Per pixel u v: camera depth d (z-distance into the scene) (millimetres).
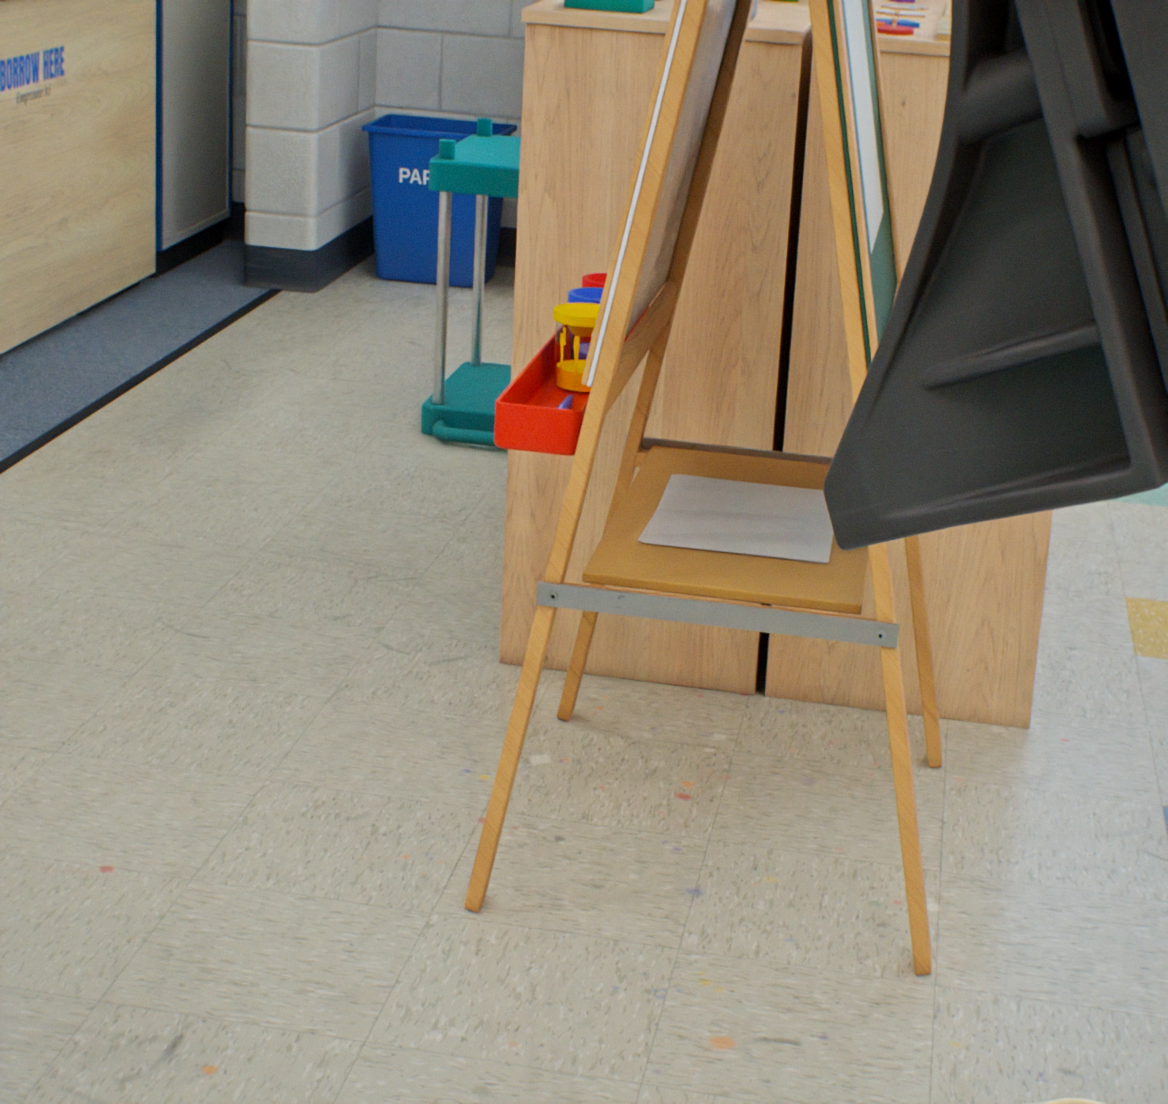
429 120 6337
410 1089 2350
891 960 2682
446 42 6399
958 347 398
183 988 2518
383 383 5148
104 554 3901
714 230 3298
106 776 3037
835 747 3288
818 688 3442
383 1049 2422
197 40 6208
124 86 5647
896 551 3368
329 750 3165
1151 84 344
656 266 2922
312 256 6002
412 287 6168
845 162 2431
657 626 3463
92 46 5417
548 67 3283
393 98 6465
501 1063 2410
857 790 3146
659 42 3246
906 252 3257
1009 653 3376
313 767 3107
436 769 3126
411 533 4117
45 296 5273
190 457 4491
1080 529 4398
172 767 3079
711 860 2908
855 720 3391
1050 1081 2444
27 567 3813
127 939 2616
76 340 5357
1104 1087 2439
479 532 4147
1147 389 362
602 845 2930
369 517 4192
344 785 3057
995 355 385
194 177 6286
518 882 2815
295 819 2947
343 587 3816
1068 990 2639
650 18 3236
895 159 3227
